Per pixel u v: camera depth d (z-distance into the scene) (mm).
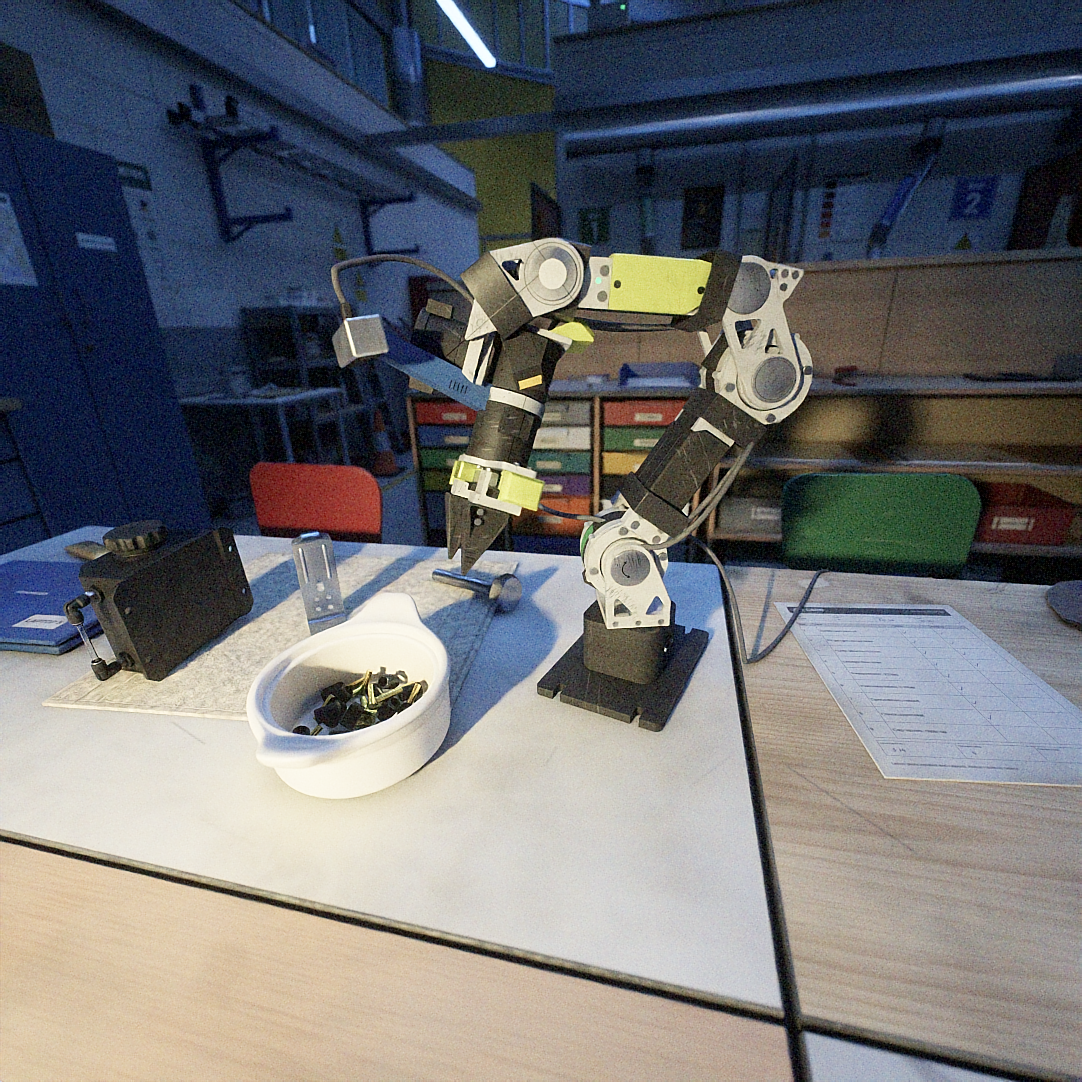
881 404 2054
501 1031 288
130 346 2466
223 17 3384
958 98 3459
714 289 425
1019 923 331
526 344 442
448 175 6658
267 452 3964
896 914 338
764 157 4029
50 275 2138
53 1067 280
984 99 3434
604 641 551
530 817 413
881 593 728
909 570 1108
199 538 629
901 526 1090
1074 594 682
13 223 2011
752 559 2047
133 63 2860
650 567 511
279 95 3738
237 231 3585
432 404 2056
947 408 2010
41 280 2109
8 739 513
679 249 4365
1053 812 403
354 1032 290
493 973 314
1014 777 432
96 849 399
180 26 2993
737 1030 285
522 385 452
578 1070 272
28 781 463
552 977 311
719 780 441
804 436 2155
